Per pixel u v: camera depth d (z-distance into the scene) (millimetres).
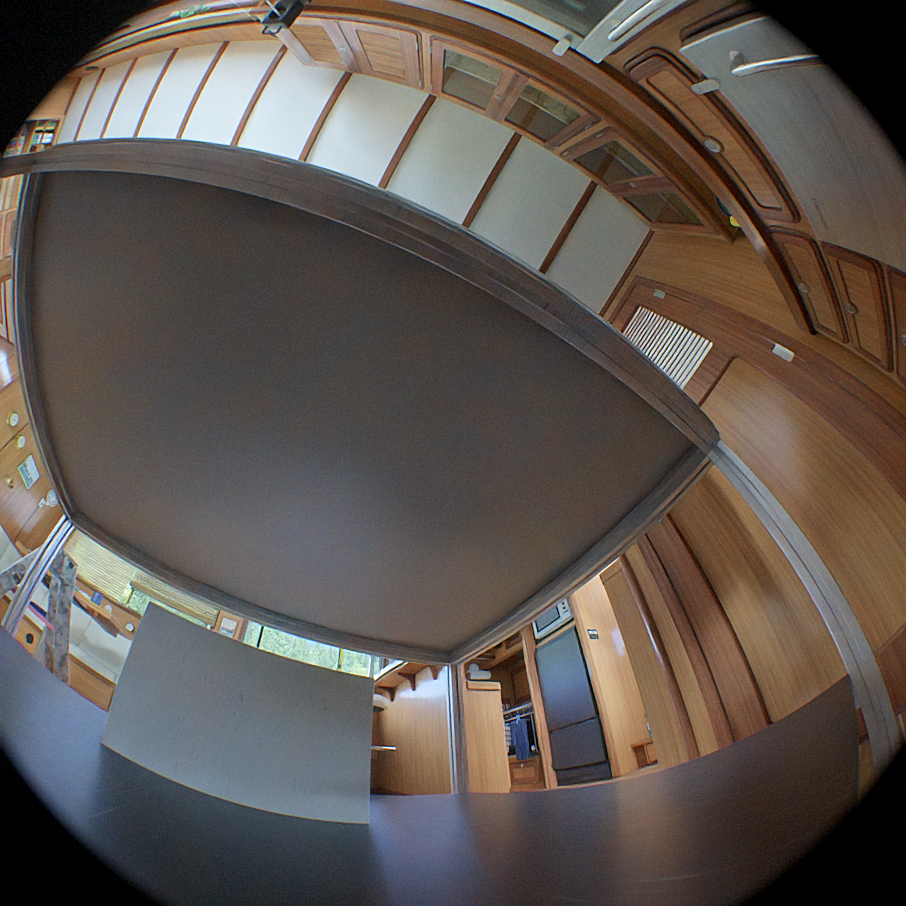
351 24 365
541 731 2118
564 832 170
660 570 843
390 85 850
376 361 455
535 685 2505
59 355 342
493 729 1621
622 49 168
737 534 653
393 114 956
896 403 233
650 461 595
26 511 1286
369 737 378
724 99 146
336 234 345
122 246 275
